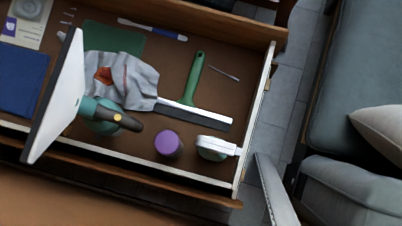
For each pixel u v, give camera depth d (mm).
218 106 1284
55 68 972
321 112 1170
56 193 1143
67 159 1235
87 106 992
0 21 1308
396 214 662
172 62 1297
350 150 1157
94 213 993
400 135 826
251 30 1148
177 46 1302
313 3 1634
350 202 733
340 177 852
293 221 836
